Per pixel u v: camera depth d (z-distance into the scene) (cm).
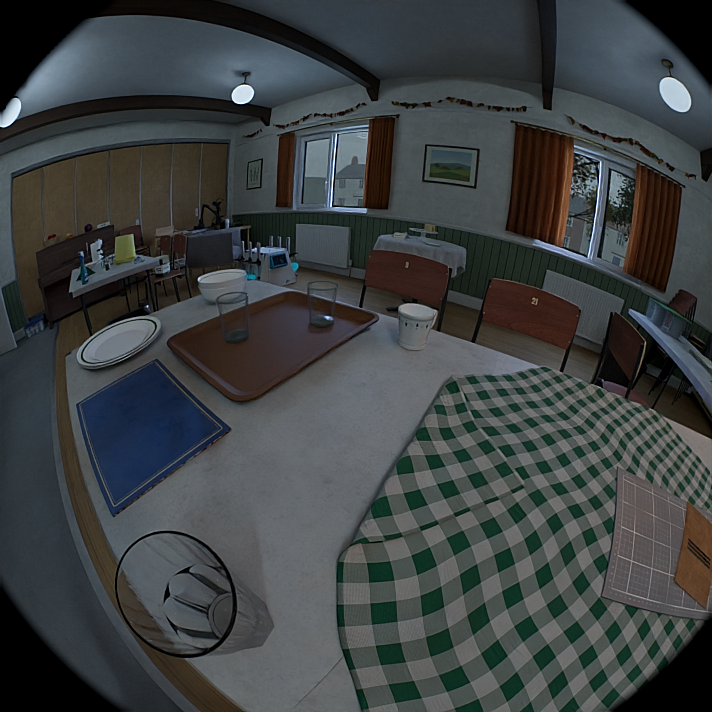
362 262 374.9
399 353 57.0
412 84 224.4
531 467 31.5
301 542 22.4
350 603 17.0
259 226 453.0
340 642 13.3
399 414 40.9
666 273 154.7
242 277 74.1
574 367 209.6
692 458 24.6
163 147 288.5
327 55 160.4
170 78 140.6
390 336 63.6
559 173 192.9
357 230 358.1
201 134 333.5
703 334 139.0
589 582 14.8
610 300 211.1
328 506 26.6
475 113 211.4
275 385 41.5
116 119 171.6
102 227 244.0
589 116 139.7
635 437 34.0
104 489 19.9
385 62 188.4
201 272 401.7
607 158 156.2
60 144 113.1
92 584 33.7
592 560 17.1
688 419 130.6
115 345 47.6
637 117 99.1
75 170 166.7
